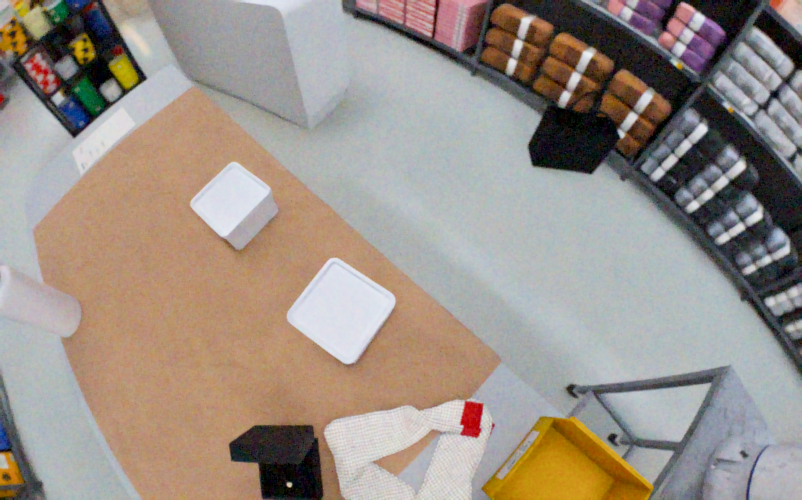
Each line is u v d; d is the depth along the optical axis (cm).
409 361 49.3
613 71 164.6
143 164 65.5
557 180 168.3
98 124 73.2
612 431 114.7
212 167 64.5
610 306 138.9
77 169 66.2
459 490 39.1
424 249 150.2
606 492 38.8
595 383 124.3
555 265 147.5
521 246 151.4
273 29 120.3
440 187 164.3
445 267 146.8
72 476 96.0
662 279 144.4
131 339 49.0
